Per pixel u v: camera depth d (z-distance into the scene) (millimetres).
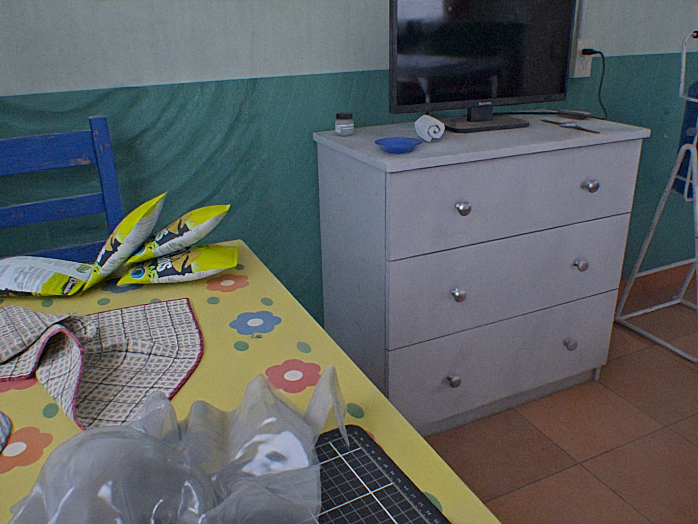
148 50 1417
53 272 830
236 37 1493
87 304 805
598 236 1676
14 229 1420
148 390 612
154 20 1401
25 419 575
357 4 1596
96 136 1329
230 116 1551
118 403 592
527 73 1669
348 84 1660
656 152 2281
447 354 1578
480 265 1524
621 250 1738
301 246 1765
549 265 1631
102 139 1337
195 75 1481
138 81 1430
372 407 584
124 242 801
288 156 1655
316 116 1651
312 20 1559
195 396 606
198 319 759
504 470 1565
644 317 2316
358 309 1611
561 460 1594
